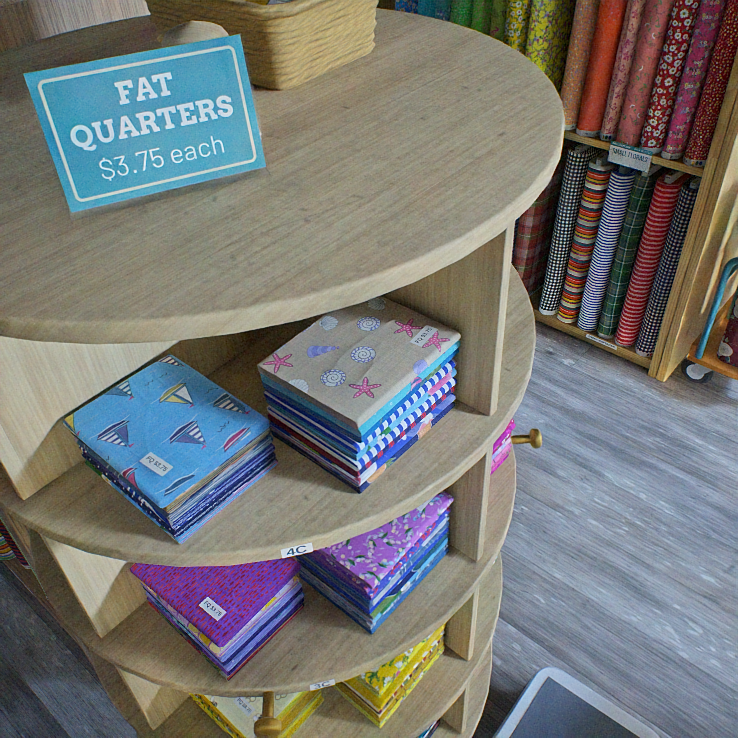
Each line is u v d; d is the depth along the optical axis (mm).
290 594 784
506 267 590
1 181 585
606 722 1362
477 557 852
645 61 1892
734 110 1782
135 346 672
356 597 765
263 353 785
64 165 512
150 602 823
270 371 622
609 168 2176
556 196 2456
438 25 822
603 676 1659
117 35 847
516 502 2030
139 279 473
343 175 566
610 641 1719
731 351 2172
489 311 623
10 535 1593
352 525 615
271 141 617
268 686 760
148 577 767
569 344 2516
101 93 502
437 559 854
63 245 508
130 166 529
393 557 747
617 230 2242
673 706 1603
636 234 2202
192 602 743
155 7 741
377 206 529
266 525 618
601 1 1900
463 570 851
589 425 2232
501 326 631
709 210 1955
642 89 1934
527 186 541
